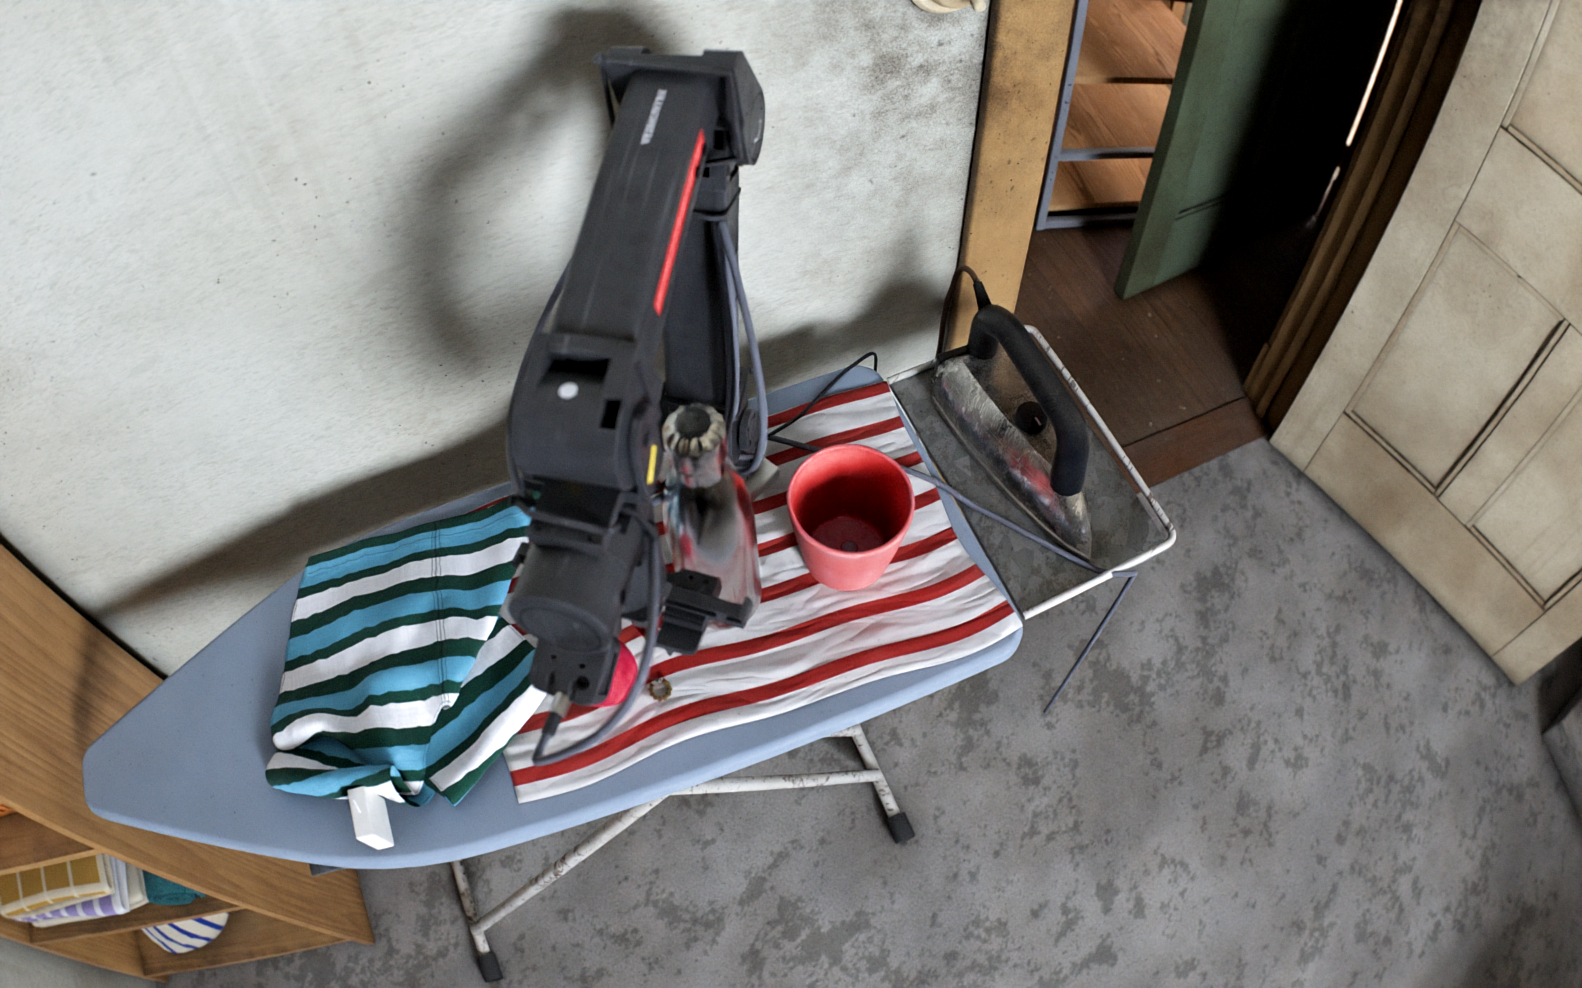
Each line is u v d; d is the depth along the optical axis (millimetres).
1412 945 1274
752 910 1443
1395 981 1239
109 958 1128
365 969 1355
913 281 1059
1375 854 1397
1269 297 2203
